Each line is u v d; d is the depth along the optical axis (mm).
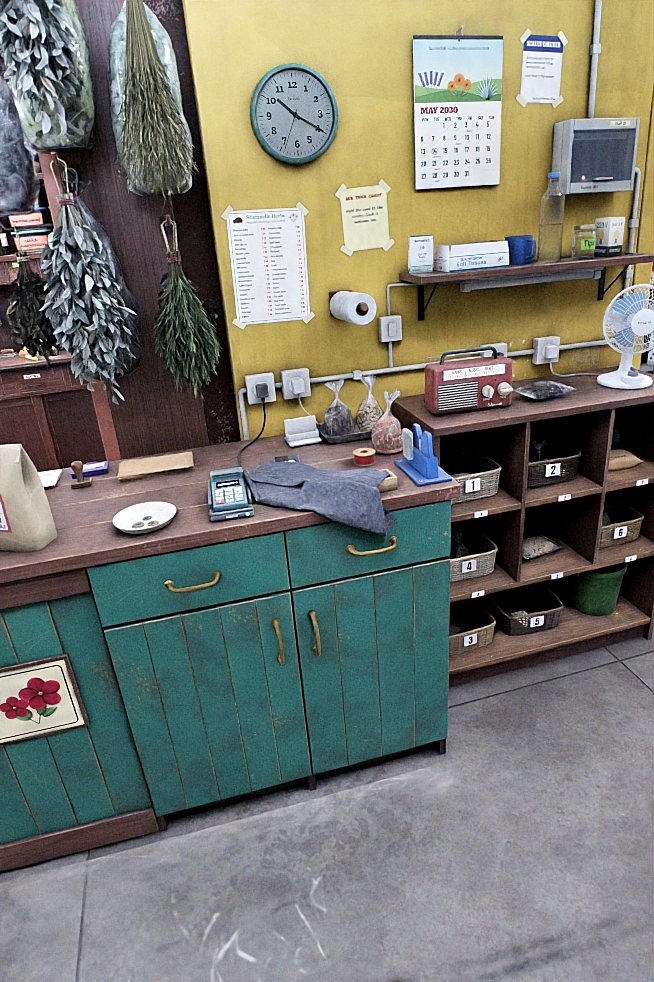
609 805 1670
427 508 1494
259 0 1501
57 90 1267
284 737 1654
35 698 1422
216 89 1551
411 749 1875
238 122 1592
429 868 1547
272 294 1781
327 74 1603
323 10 1544
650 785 1716
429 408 1806
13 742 1452
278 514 1409
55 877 1588
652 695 2029
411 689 1710
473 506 1885
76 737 1503
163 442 1914
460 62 1662
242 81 1559
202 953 1395
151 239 1689
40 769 1511
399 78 1652
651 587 2214
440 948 1371
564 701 2037
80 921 1480
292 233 1731
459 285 1921
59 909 1509
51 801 1558
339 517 1407
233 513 1395
